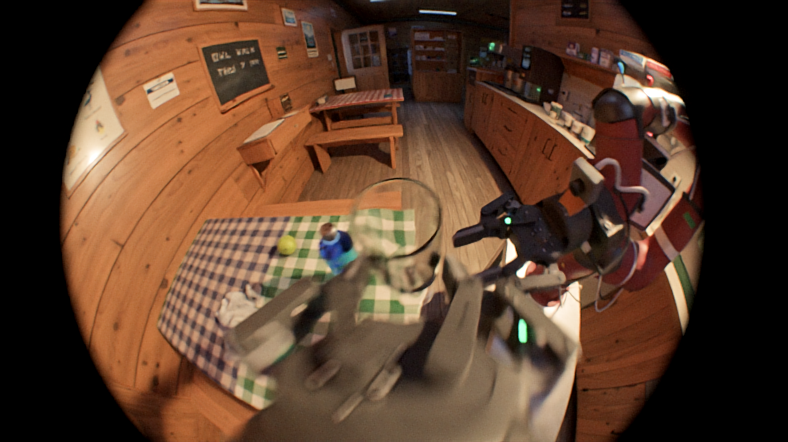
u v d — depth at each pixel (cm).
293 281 53.0
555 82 101.2
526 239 16.4
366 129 197.0
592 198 10.6
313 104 215.9
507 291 7.5
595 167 10.5
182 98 50.0
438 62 355.4
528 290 14.8
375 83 372.3
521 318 5.8
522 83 133.2
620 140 9.1
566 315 40.9
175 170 57.5
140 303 30.8
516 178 154.9
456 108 371.3
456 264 11.3
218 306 46.5
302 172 205.0
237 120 99.2
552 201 15.4
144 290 35.1
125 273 26.1
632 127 6.9
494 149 196.0
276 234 66.8
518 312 6.1
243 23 66.7
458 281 9.8
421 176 201.0
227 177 98.5
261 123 126.4
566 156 82.6
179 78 42.4
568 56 64.9
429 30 285.3
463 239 20.0
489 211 20.1
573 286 46.3
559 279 12.4
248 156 109.9
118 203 24.7
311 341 40.6
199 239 70.2
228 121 90.9
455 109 365.5
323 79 234.8
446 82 368.8
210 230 73.6
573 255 32.2
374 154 243.4
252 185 125.0
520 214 18.4
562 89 102.1
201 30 38.3
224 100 81.3
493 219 19.3
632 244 16.8
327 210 114.8
